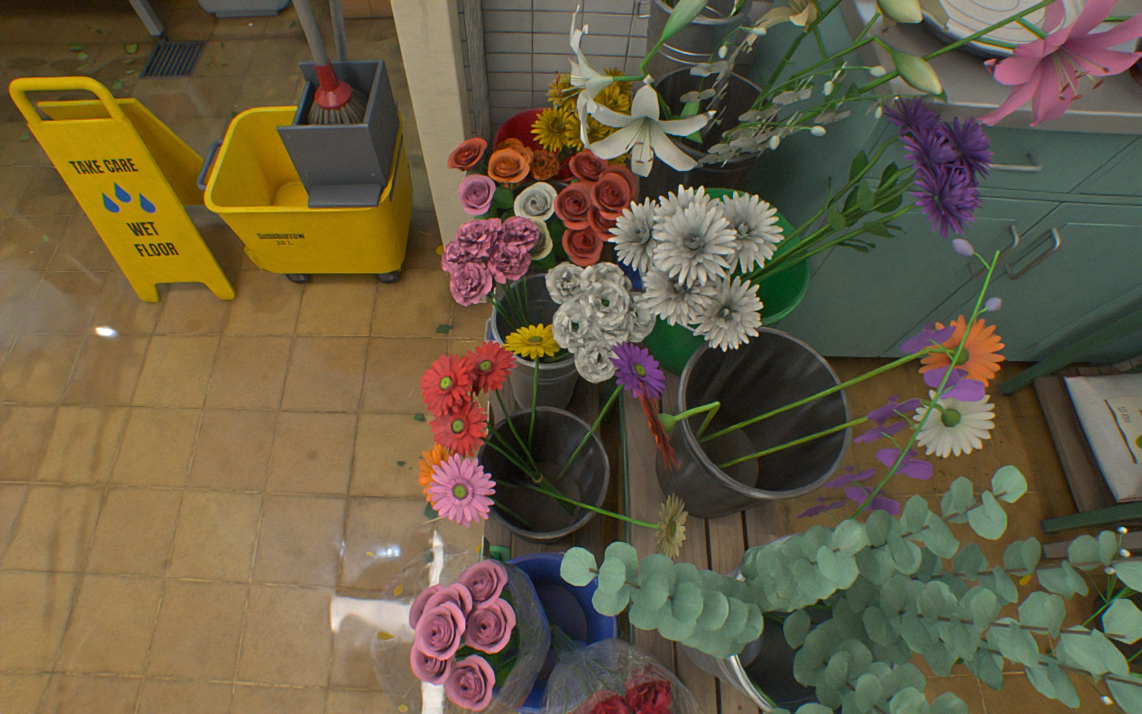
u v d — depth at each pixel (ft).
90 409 4.390
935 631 1.230
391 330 4.763
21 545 3.928
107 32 6.373
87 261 4.987
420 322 4.801
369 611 3.857
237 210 3.798
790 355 2.295
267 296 4.870
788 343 2.248
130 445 4.278
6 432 4.283
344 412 4.456
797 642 1.578
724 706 2.444
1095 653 0.848
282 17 6.506
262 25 6.439
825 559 0.976
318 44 3.171
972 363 1.868
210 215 5.227
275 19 6.489
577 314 2.420
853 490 1.555
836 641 1.515
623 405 3.389
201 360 4.602
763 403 2.638
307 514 4.118
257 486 4.188
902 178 2.607
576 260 2.839
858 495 1.561
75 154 3.638
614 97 3.317
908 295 3.558
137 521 4.038
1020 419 4.579
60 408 4.384
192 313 4.783
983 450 4.454
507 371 2.708
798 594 1.208
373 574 3.962
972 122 1.782
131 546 3.961
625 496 3.169
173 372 4.549
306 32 3.088
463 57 3.011
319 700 3.603
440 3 2.457
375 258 4.435
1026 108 2.114
